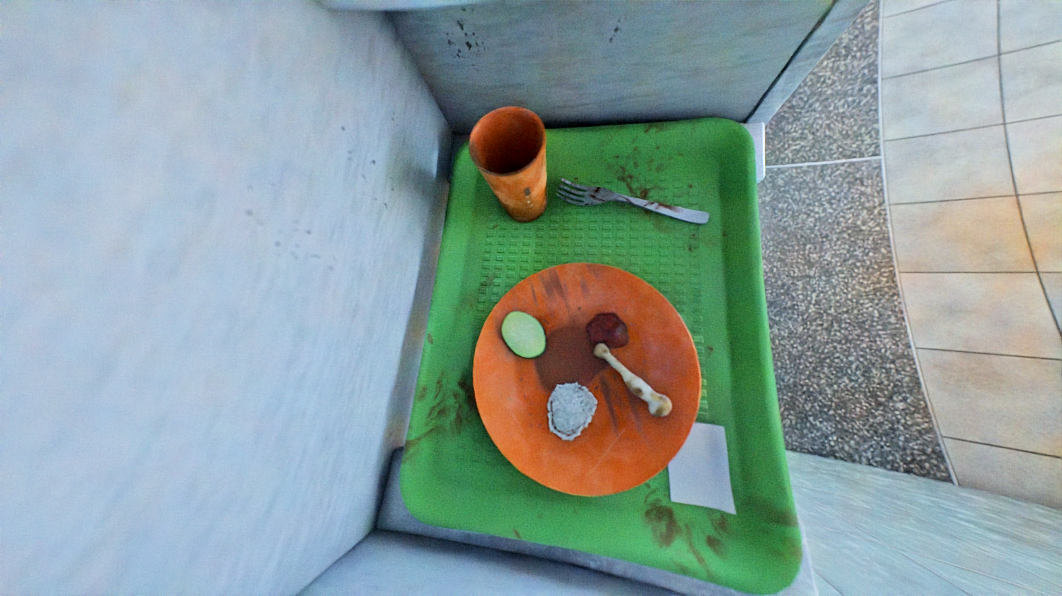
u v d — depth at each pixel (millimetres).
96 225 125
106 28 130
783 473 232
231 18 163
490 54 283
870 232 1176
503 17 255
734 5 239
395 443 302
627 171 331
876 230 1175
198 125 149
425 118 319
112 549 139
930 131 1235
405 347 305
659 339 270
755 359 255
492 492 272
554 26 256
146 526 146
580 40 264
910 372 1058
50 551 128
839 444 1033
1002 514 791
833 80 1339
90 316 125
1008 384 1029
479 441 284
